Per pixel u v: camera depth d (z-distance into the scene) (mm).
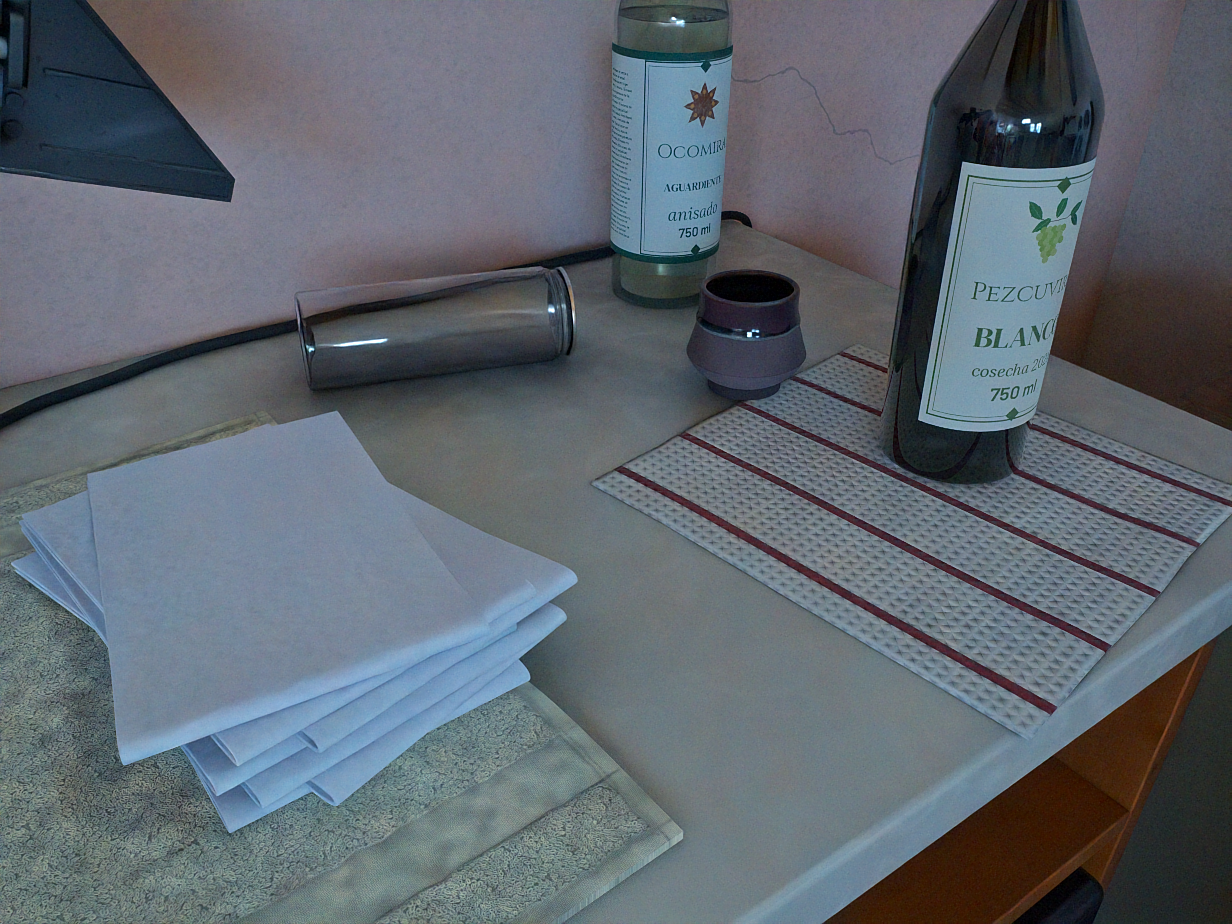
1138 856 1016
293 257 665
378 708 332
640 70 620
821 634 423
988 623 428
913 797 352
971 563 463
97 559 401
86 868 320
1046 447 550
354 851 327
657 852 330
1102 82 1105
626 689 395
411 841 330
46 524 437
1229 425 816
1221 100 1130
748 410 580
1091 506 503
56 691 385
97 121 368
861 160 939
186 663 336
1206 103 1144
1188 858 969
